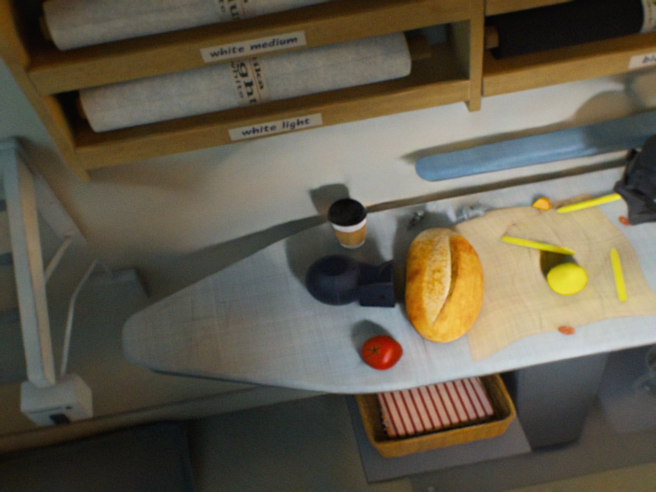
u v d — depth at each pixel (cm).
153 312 154.6
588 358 178.1
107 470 226.6
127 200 156.1
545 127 158.6
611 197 159.5
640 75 150.9
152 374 214.5
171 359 147.8
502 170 153.3
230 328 150.7
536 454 220.4
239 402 233.4
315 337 147.7
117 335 195.7
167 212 160.9
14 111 133.4
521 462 219.5
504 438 192.8
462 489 216.5
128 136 127.9
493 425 181.9
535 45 126.1
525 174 169.9
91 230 161.7
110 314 187.6
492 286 150.7
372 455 193.3
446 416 189.5
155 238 167.1
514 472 218.0
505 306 147.8
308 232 162.9
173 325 152.3
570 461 218.3
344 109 126.5
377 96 125.7
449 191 170.4
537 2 115.3
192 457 230.2
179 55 112.6
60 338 192.6
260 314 151.9
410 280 145.8
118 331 194.3
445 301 141.5
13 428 227.0
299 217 169.3
